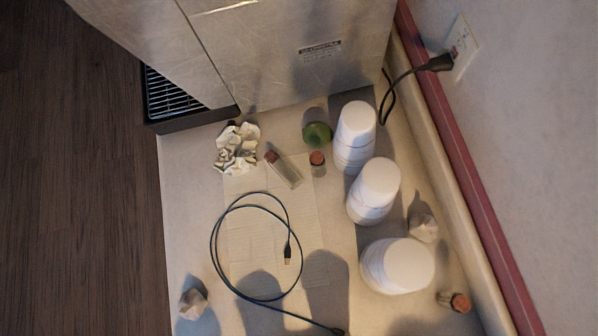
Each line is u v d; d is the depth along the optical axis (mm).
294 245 729
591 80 331
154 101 841
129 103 1976
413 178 752
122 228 1732
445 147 670
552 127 397
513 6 413
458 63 567
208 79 653
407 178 753
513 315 561
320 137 746
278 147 807
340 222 736
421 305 668
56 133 1957
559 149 395
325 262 712
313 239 729
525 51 411
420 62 691
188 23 513
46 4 2301
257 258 728
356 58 696
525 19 399
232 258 733
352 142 604
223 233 753
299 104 840
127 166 1844
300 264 715
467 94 572
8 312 1649
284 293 700
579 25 330
